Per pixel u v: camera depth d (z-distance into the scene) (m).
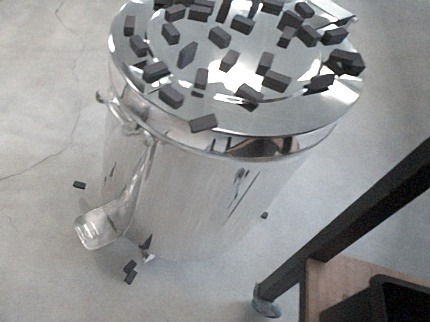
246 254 1.094
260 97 0.585
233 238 0.899
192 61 0.653
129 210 0.898
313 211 1.183
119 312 0.991
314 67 0.648
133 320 0.979
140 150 0.714
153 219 0.850
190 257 0.947
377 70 1.606
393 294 0.537
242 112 0.588
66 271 1.056
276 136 0.560
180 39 0.691
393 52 1.683
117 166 0.838
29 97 1.479
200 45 0.680
